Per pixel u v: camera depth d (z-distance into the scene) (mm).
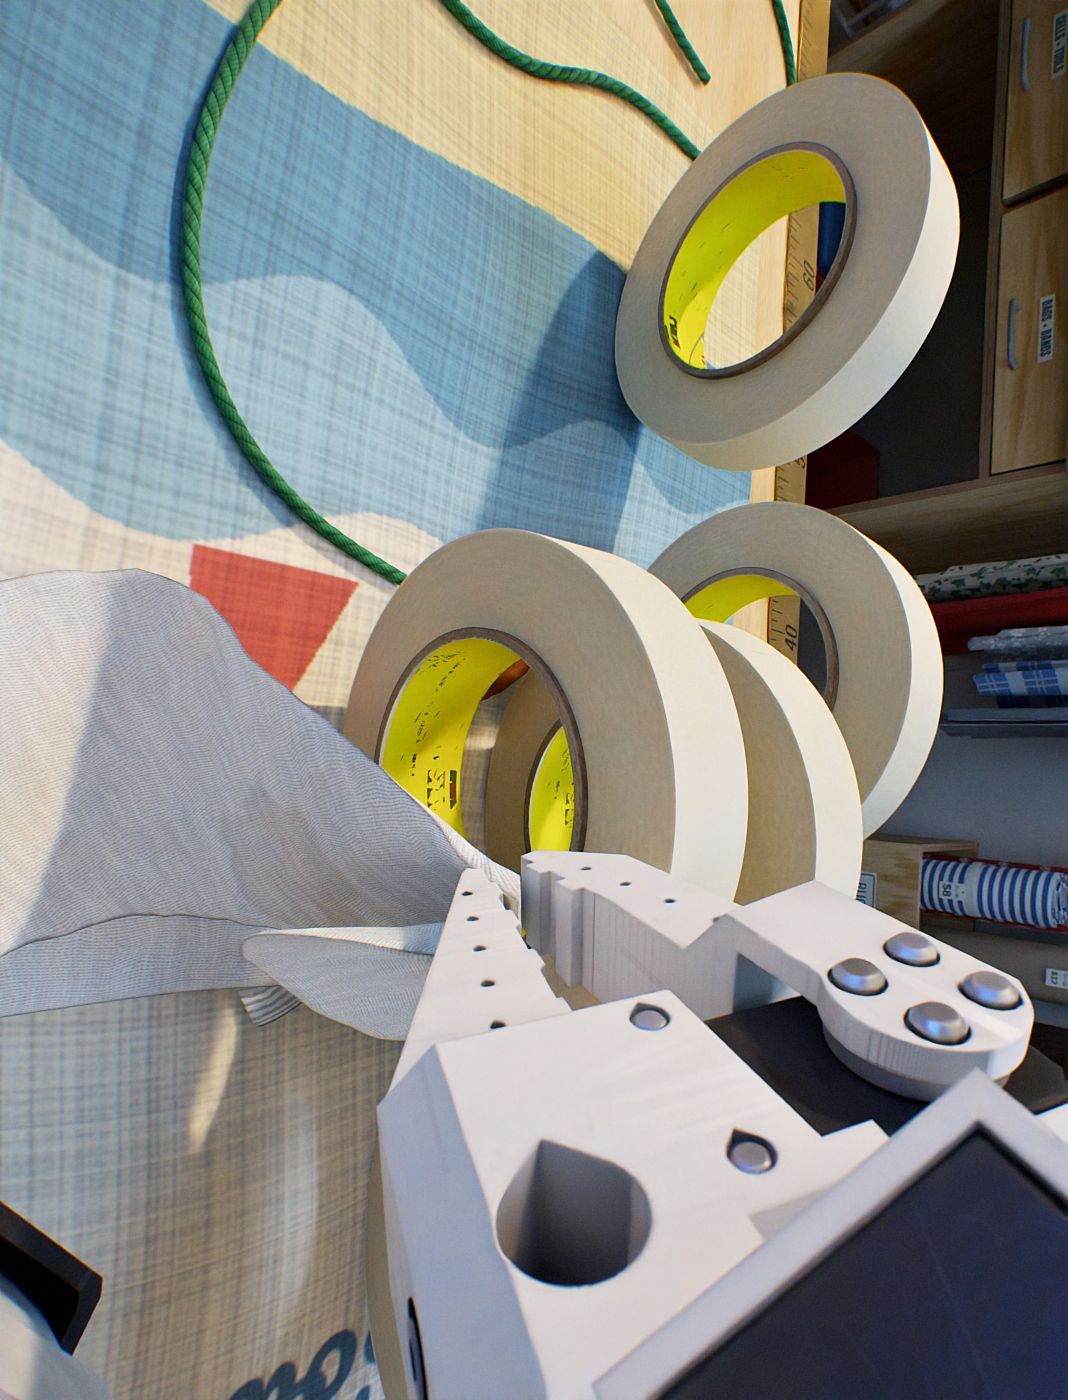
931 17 1558
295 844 187
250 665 182
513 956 112
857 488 1960
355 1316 253
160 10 206
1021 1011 84
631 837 165
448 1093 75
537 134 299
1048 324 1332
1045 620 1409
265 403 227
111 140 198
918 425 1990
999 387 1379
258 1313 230
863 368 261
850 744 252
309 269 236
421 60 262
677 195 318
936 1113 52
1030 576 1423
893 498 1496
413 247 261
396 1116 78
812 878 199
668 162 354
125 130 200
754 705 210
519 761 272
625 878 137
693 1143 70
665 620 175
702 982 109
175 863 204
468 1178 66
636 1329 54
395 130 255
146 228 204
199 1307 219
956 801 1868
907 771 255
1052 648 1416
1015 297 1371
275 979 165
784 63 424
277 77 228
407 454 261
